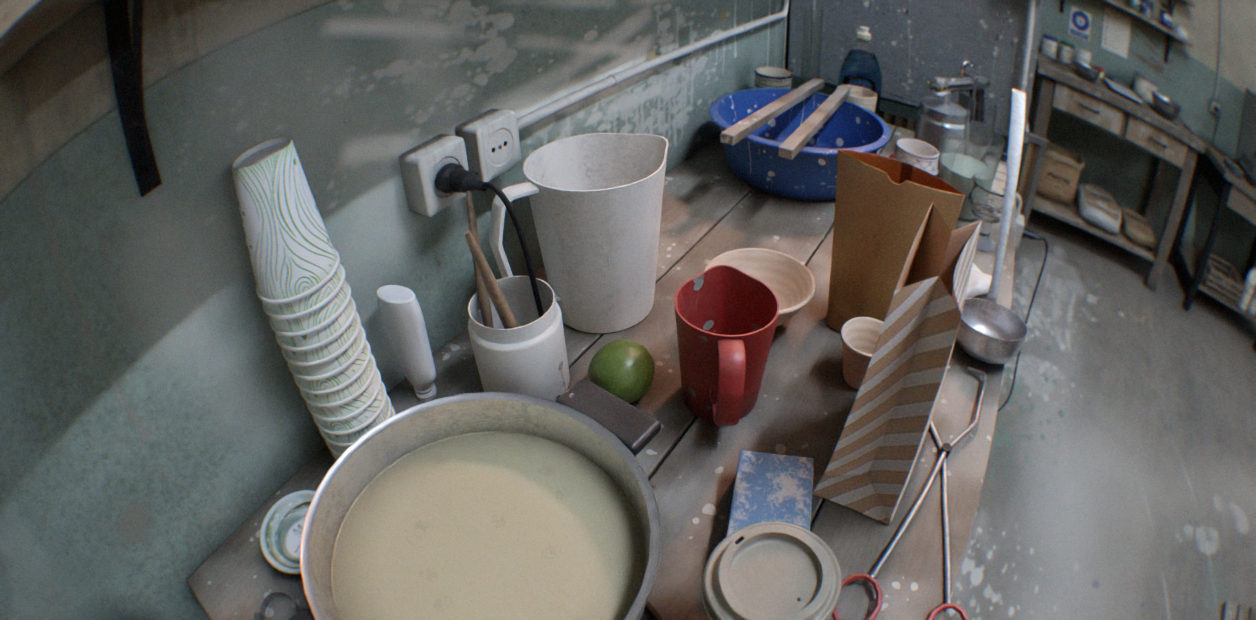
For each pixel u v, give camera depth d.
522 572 0.437
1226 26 1.332
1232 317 1.911
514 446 0.537
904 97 1.260
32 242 0.232
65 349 0.283
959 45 1.106
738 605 0.342
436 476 0.509
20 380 0.235
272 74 0.404
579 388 0.543
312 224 0.404
